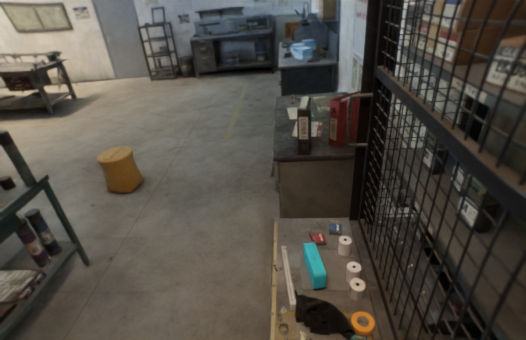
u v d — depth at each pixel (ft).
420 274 2.951
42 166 13.146
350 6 9.212
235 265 7.435
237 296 6.690
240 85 20.940
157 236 8.604
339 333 2.754
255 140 13.315
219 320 6.243
